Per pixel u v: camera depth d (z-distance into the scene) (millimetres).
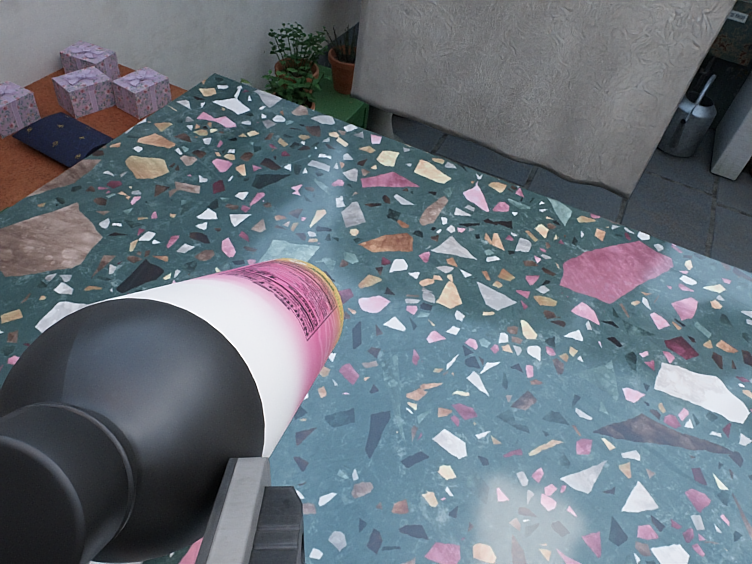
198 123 930
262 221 798
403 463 587
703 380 709
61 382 103
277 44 1794
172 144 886
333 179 879
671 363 720
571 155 1420
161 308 118
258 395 122
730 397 696
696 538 574
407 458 592
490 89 1417
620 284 804
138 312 115
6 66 1093
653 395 684
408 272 768
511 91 1398
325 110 1908
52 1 1125
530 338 718
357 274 754
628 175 1410
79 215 761
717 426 666
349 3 2275
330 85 2017
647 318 767
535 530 559
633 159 1381
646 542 565
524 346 709
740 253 2390
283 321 165
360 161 917
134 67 1385
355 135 964
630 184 1419
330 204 839
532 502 577
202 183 835
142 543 107
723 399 693
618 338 737
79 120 1093
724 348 748
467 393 653
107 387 102
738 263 2344
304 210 824
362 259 773
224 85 1015
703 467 628
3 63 1086
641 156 1367
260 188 843
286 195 840
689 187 2673
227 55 1698
